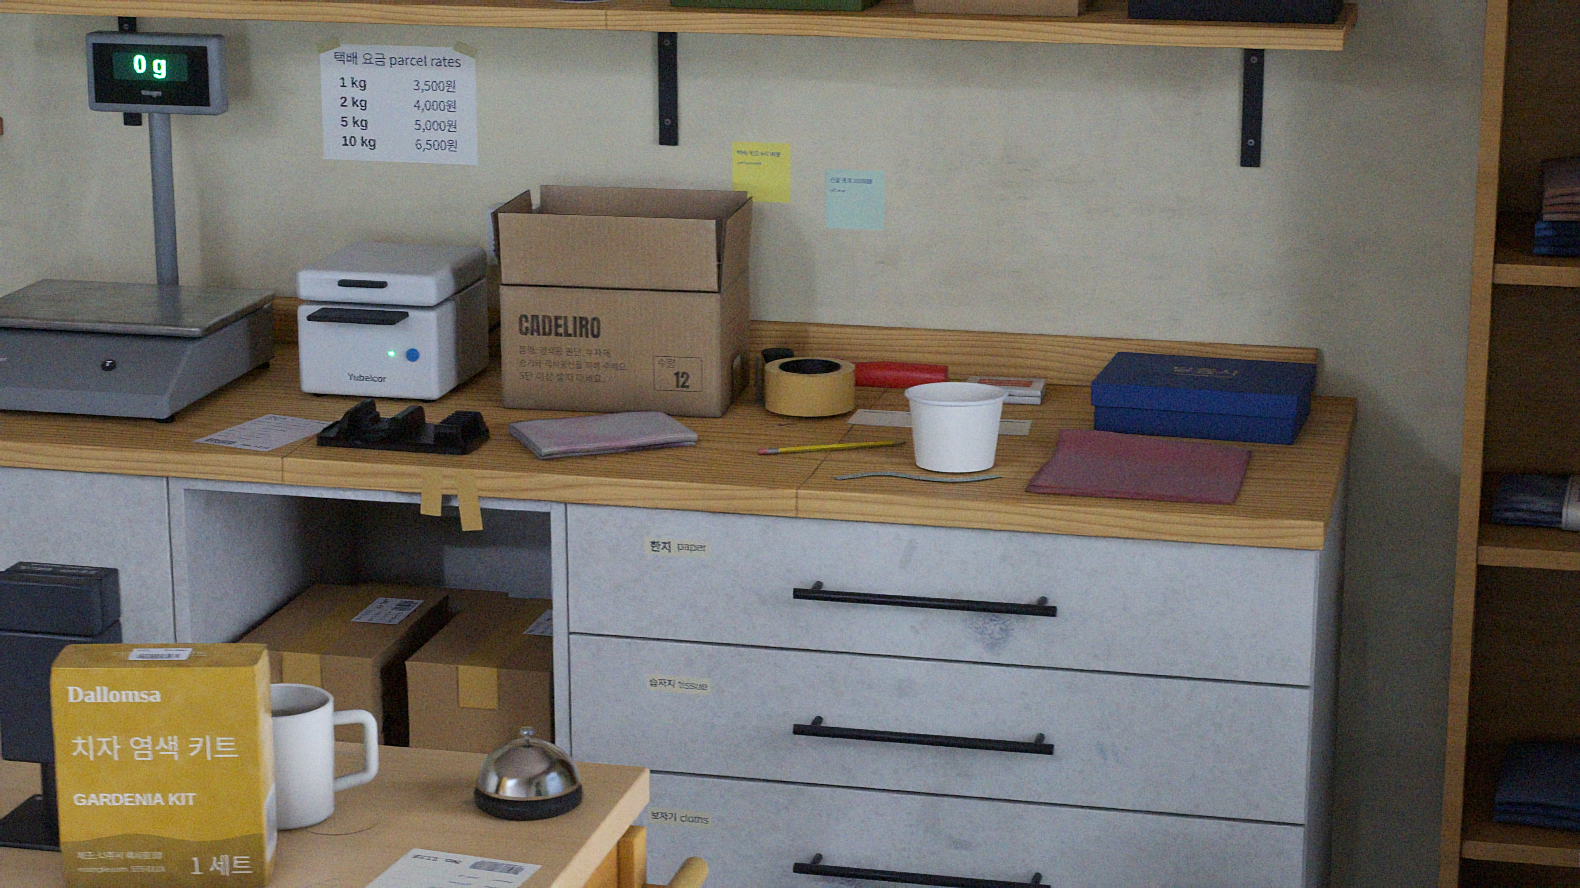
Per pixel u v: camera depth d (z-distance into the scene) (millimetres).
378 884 2282
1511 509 3560
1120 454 3528
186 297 3899
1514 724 3866
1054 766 3444
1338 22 3525
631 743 3555
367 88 4028
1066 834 3460
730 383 3774
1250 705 3374
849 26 3588
